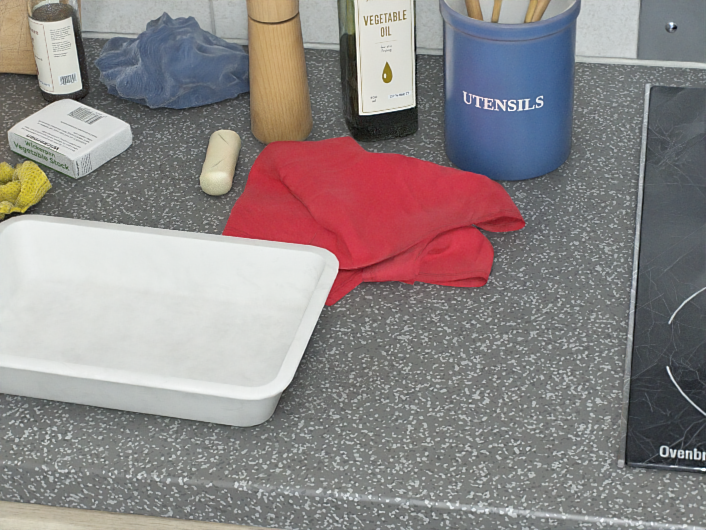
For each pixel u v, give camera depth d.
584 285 1.311
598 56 1.592
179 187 1.448
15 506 1.256
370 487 1.139
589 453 1.157
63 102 1.526
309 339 1.271
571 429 1.177
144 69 1.536
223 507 1.161
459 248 1.350
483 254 1.338
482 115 1.400
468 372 1.232
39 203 1.437
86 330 1.285
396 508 1.132
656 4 1.548
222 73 1.547
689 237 1.346
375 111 1.469
